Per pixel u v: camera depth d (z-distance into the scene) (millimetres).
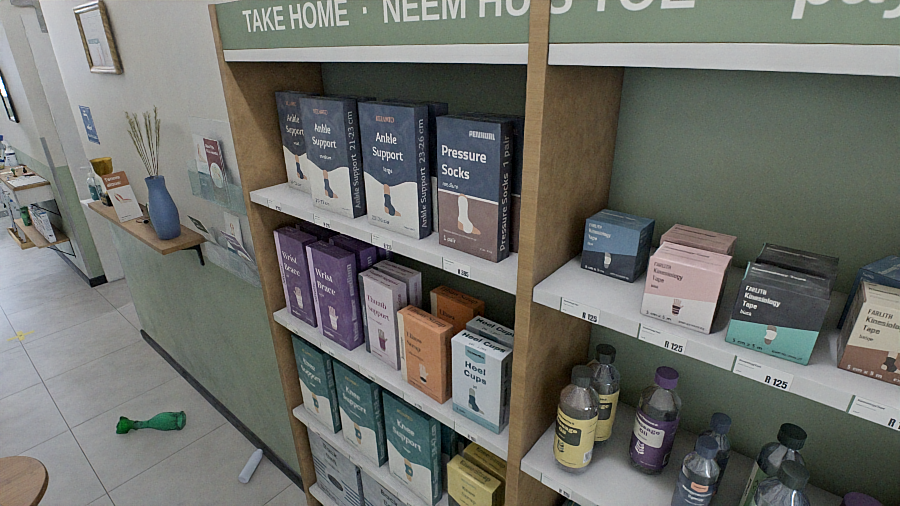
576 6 442
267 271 1076
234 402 2318
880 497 602
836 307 529
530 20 472
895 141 485
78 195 3605
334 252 917
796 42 347
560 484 671
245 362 2020
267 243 1057
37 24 3145
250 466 2129
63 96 3363
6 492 1195
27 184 3564
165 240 1814
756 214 594
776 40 354
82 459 2218
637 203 690
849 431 603
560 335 705
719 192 614
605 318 535
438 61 567
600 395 683
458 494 898
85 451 2264
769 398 657
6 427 2407
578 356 797
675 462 699
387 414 963
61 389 2687
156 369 2858
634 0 409
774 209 579
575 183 608
